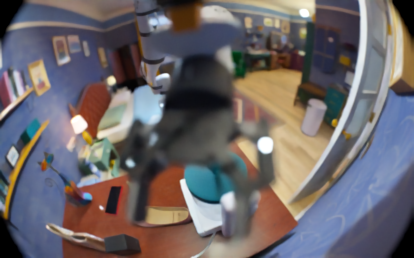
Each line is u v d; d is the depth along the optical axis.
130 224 0.386
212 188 0.266
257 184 0.093
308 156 1.658
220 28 0.099
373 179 0.092
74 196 0.367
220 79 0.120
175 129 0.112
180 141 0.115
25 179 0.296
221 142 0.103
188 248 0.328
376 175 0.088
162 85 0.622
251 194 0.091
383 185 0.051
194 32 0.105
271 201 0.427
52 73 0.795
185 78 0.114
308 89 2.254
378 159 0.115
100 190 0.497
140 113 1.723
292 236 0.305
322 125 2.134
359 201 0.095
